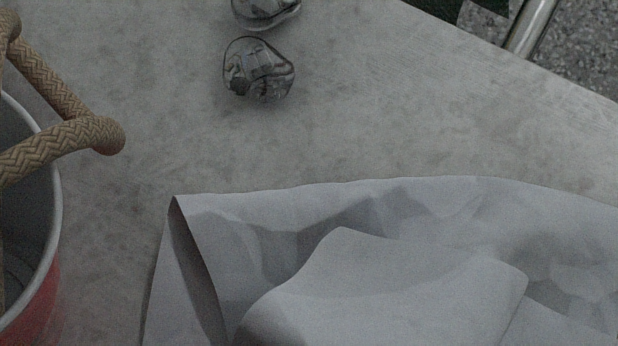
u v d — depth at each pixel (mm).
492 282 568
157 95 651
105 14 663
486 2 802
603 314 615
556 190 619
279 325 567
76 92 652
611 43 1578
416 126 646
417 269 580
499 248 594
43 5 665
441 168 640
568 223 608
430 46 656
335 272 593
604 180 637
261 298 576
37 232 606
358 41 657
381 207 622
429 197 624
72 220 636
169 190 639
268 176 640
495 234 594
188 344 613
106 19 662
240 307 606
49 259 506
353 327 566
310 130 646
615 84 1564
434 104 648
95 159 643
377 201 622
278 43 658
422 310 568
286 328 566
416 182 626
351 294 581
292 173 640
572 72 1569
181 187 639
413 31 658
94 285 627
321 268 595
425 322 564
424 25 659
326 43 657
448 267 576
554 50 1577
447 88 650
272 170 641
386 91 650
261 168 641
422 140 644
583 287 613
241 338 569
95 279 628
